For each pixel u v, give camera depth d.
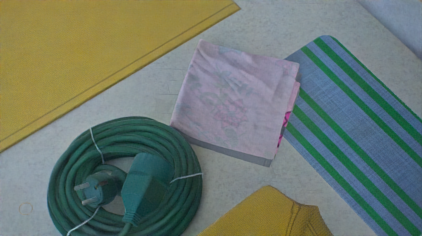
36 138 1.266
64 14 1.380
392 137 1.267
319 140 1.264
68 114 1.288
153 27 1.368
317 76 1.323
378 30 1.374
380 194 1.218
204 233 1.147
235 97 1.294
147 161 1.144
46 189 1.222
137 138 1.222
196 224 1.196
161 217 1.162
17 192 1.219
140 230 1.150
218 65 1.326
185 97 1.288
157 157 1.147
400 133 1.271
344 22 1.382
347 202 1.211
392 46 1.358
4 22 1.371
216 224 1.154
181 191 1.180
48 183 1.198
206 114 1.279
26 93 1.301
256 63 1.332
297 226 1.163
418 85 1.320
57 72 1.322
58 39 1.354
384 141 1.264
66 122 1.280
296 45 1.358
